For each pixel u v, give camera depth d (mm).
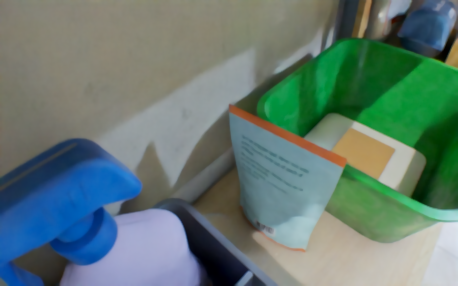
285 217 283
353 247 328
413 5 734
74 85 204
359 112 517
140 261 149
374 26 538
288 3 370
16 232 89
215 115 367
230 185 414
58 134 212
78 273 132
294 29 416
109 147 259
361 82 502
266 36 369
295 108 414
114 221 139
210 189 411
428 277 336
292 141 214
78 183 102
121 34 213
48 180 93
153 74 258
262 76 411
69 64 193
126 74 236
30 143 196
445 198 278
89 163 103
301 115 439
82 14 182
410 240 325
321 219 361
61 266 278
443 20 447
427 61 399
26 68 169
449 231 381
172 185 369
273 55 406
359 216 305
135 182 128
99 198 114
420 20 475
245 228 360
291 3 375
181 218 288
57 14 169
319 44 513
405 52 419
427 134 450
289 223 285
